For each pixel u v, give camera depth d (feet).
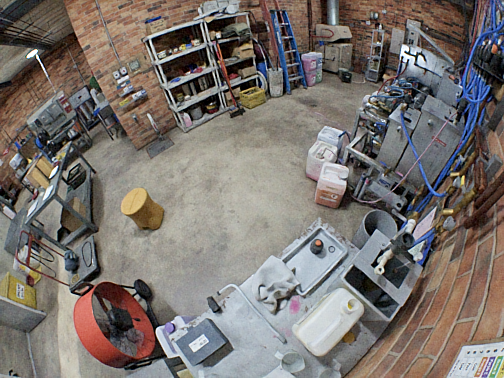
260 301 2.015
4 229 4.613
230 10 7.019
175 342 1.653
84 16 3.858
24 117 9.834
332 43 12.386
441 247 1.637
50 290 4.680
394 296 1.223
